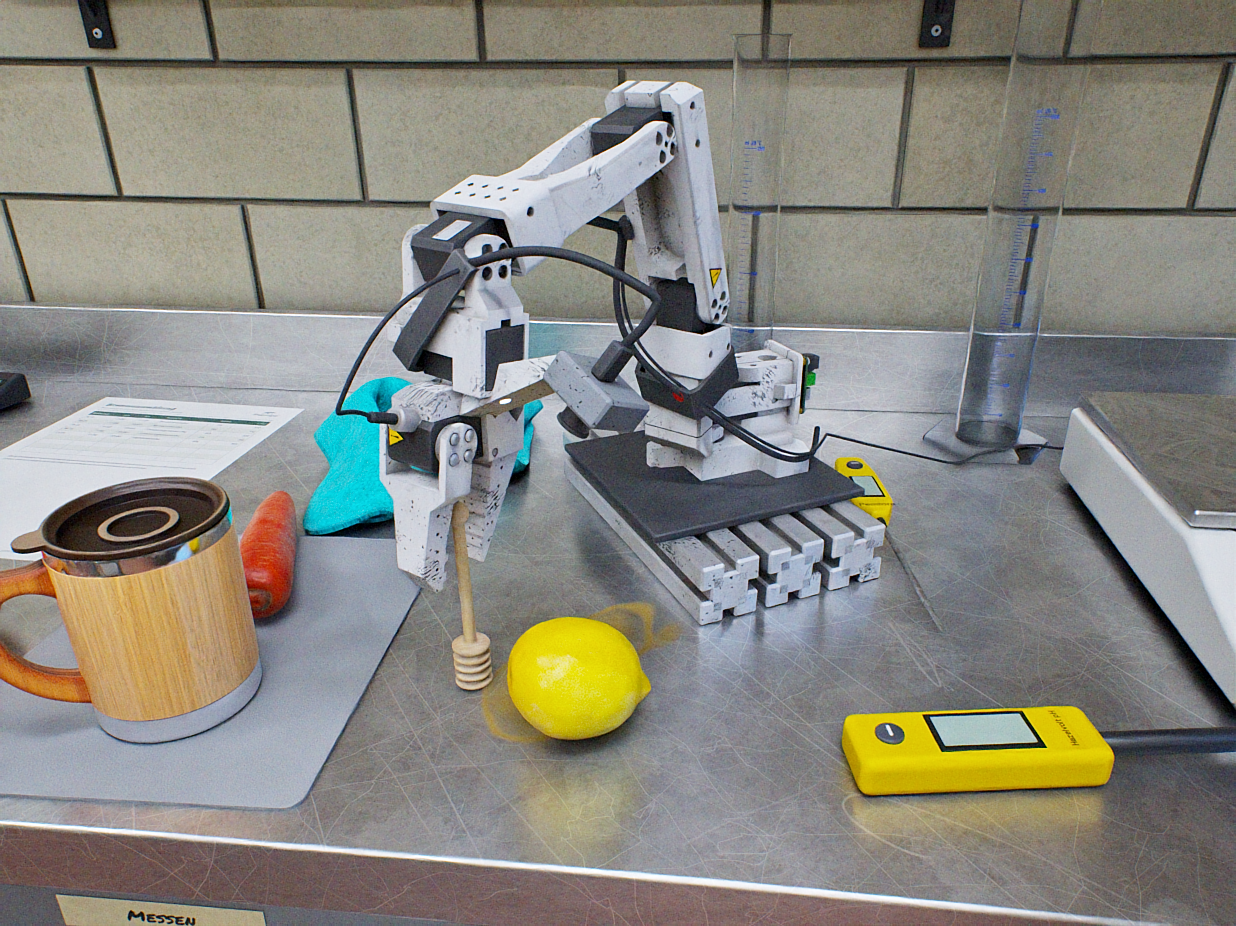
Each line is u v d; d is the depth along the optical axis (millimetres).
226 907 470
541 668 440
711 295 562
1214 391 838
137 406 903
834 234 840
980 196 812
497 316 413
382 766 454
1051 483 738
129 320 932
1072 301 841
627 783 443
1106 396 702
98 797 435
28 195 921
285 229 897
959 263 838
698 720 483
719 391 593
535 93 818
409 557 451
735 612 568
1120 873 396
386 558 632
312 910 464
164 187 894
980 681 512
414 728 479
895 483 739
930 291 851
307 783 442
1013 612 573
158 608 435
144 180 893
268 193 884
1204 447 614
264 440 826
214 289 931
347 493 685
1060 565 624
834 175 819
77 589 426
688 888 393
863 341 855
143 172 890
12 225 936
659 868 398
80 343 949
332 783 444
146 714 456
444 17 801
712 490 625
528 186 427
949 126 792
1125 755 448
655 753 461
